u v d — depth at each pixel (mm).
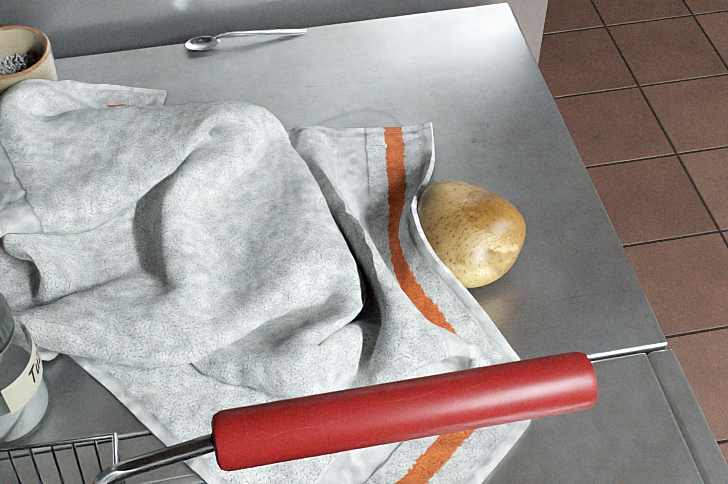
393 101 879
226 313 699
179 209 753
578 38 2275
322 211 749
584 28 2299
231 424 388
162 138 779
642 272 1844
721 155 2034
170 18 938
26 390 640
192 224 754
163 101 879
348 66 909
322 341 671
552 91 2162
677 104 2132
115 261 761
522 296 742
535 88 888
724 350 1733
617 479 647
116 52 924
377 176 814
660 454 658
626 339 717
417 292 726
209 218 765
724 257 1865
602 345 714
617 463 655
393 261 747
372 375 670
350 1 962
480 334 709
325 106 875
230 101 800
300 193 763
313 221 737
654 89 2163
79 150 789
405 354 660
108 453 662
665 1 2359
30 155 781
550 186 812
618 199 1960
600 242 774
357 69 906
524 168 826
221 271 735
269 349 673
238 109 787
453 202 722
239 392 686
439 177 820
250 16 953
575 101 2141
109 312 689
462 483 641
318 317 690
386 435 395
